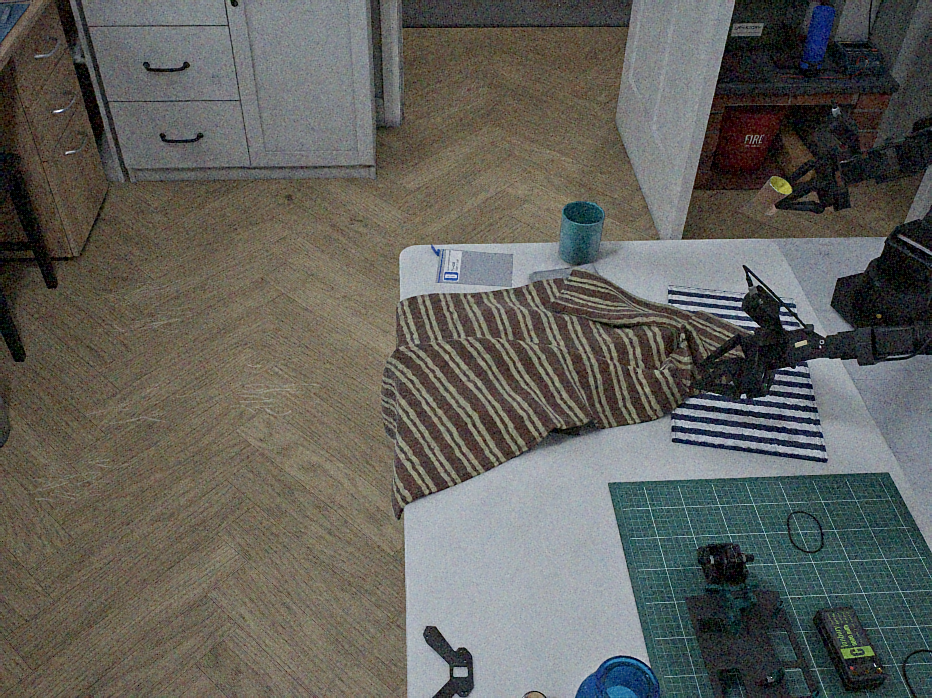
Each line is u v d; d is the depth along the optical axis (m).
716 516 1.248
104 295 2.741
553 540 1.215
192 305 2.715
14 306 2.692
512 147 3.465
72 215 2.784
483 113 3.663
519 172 3.329
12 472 2.222
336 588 1.999
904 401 1.562
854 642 1.081
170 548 2.067
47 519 2.119
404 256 1.686
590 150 3.461
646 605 1.141
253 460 2.269
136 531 2.100
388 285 2.810
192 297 2.744
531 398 1.369
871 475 1.310
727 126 3.210
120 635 1.902
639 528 1.230
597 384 1.403
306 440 2.323
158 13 2.793
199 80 2.950
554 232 3.046
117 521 2.120
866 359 1.196
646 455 1.333
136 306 2.706
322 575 2.023
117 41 2.844
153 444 2.300
